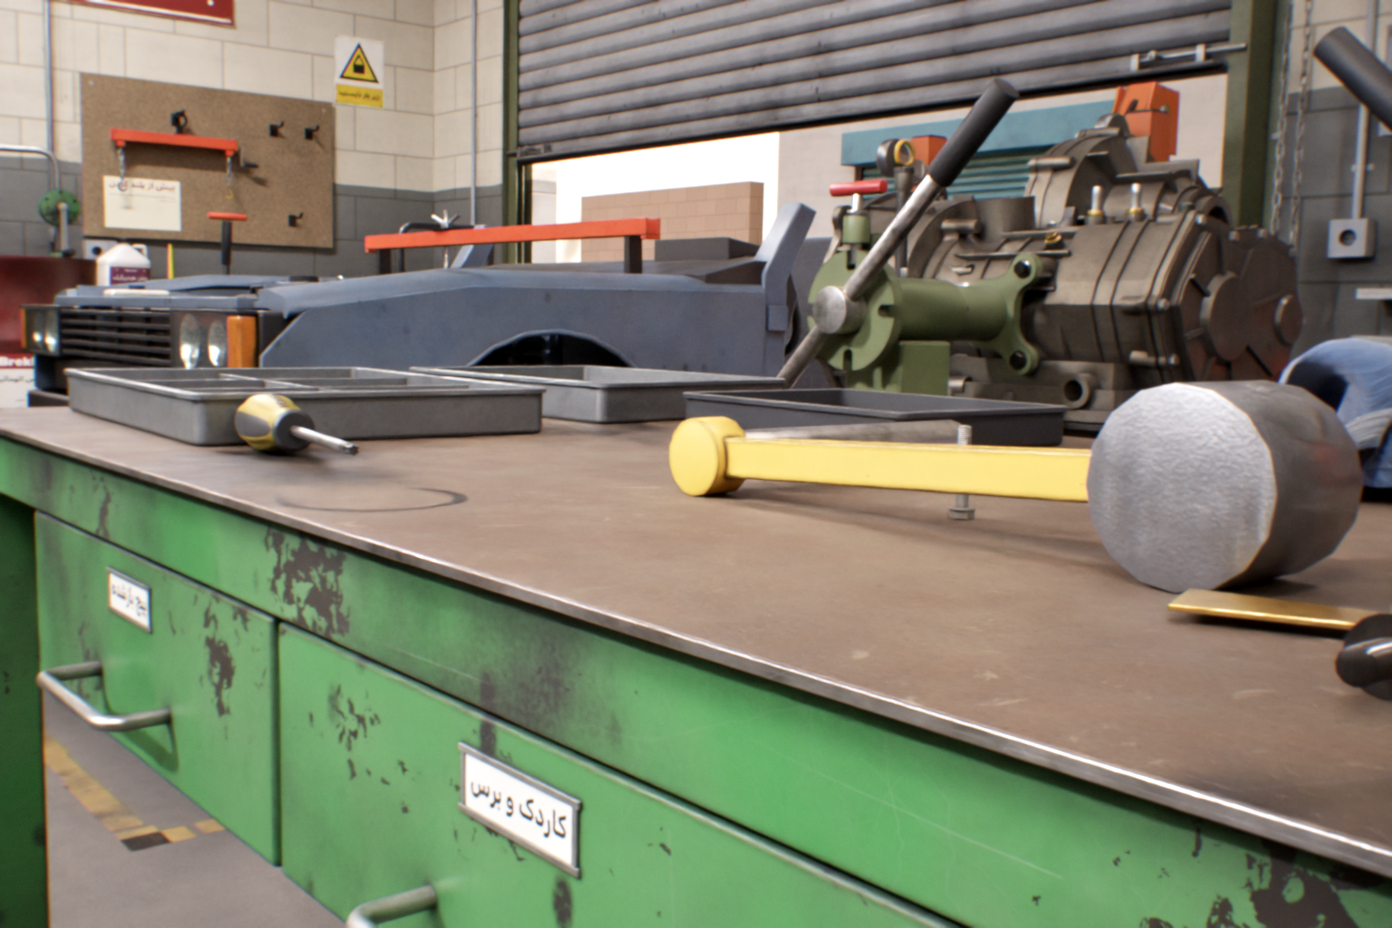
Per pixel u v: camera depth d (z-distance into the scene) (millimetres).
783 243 3372
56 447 883
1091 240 1508
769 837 387
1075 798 306
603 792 456
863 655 372
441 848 546
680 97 4900
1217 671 363
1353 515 475
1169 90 3252
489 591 498
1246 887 276
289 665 653
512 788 500
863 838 358
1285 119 2999
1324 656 382
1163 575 469
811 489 731
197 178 5719
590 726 453
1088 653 380
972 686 343
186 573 745
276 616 671
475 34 6068
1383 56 3094
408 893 547
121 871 2159
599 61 5254
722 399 1055
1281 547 451
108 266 5322
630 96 5115
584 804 465
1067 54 3643
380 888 590
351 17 6101
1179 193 1690
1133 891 296
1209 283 1430
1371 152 3125
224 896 2075
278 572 647
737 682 394
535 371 1443
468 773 524
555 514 621
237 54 5796
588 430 1072
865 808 357
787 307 3381
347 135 6144
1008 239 1616
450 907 543
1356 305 3170
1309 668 368
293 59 5952
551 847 482
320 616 613
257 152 5870
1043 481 534
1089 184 1731
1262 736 306
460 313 2807
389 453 869
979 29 3866
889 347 1378
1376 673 318
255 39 5838
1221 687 347
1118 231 1484
